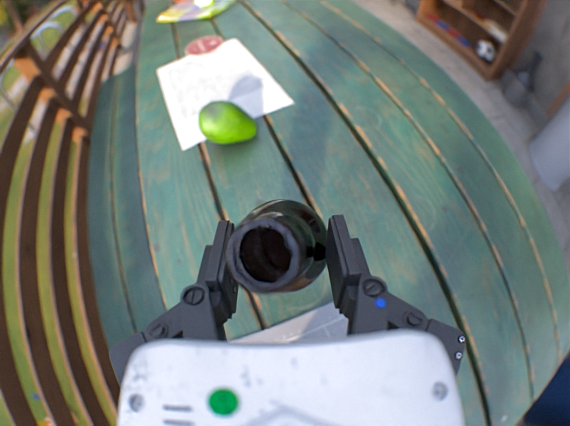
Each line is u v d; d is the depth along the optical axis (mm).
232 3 654
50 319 910
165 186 371
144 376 53
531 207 343
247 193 363
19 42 357
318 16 595
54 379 342
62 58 2229
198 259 325
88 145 1037
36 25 437
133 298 590
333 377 54
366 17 605
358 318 82
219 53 514
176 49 544
